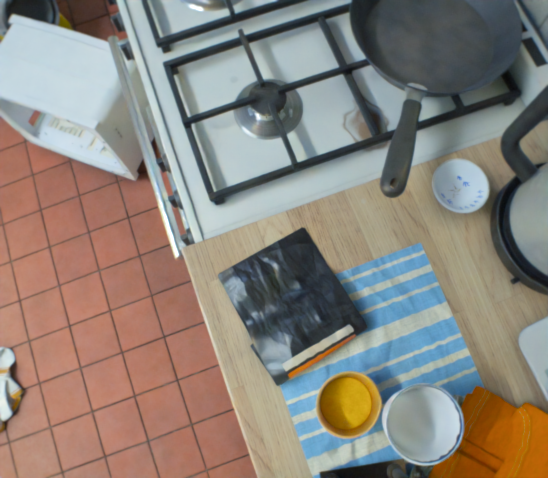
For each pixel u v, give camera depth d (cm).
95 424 139.8
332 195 57.7
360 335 53.8
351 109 62.7
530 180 50.7
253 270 54.6
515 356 53.1
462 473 49.0
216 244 56.4
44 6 149.6
